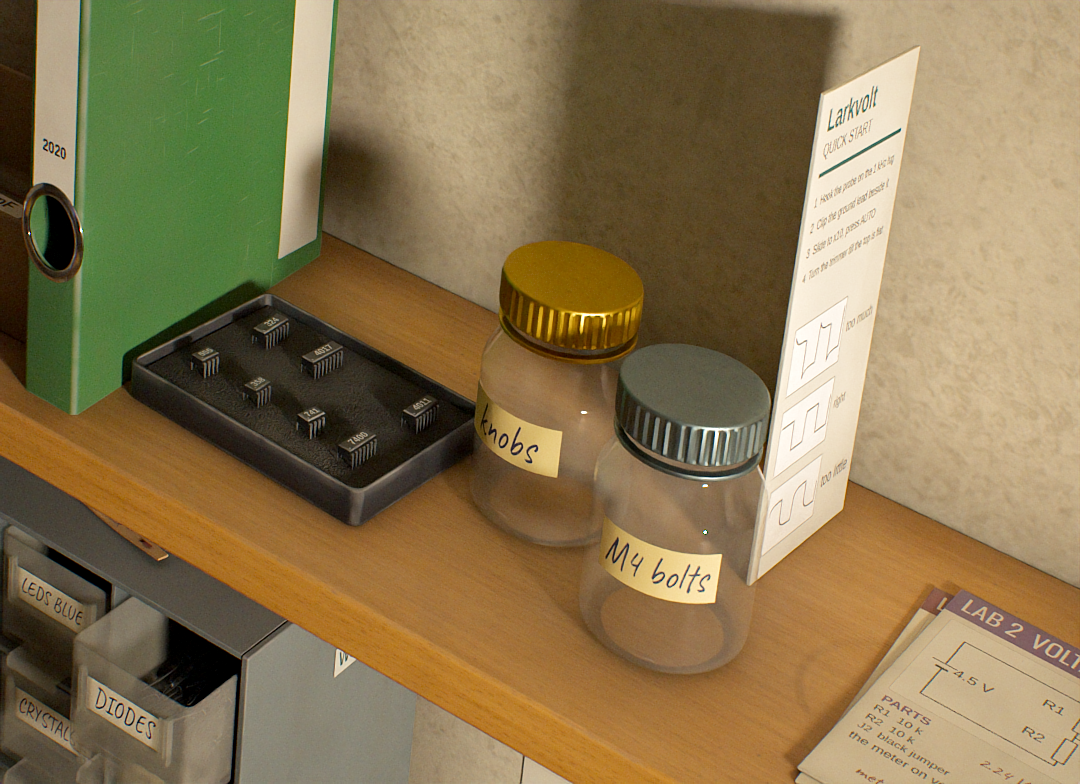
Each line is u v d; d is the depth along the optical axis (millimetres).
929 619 886
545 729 804
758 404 816
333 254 1080
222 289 1002
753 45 949
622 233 1009
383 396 949
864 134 857
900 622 883
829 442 915
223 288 1003
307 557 860
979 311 923
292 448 903
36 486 1035
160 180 935
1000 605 904
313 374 956
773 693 831
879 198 887
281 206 1031
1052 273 901
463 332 1033
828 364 891
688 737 800
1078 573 927
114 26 879
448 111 1045
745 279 980
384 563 864
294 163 1031
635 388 812
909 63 874
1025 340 915
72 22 866
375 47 1059
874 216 888
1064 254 896
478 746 1132
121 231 918
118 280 925
